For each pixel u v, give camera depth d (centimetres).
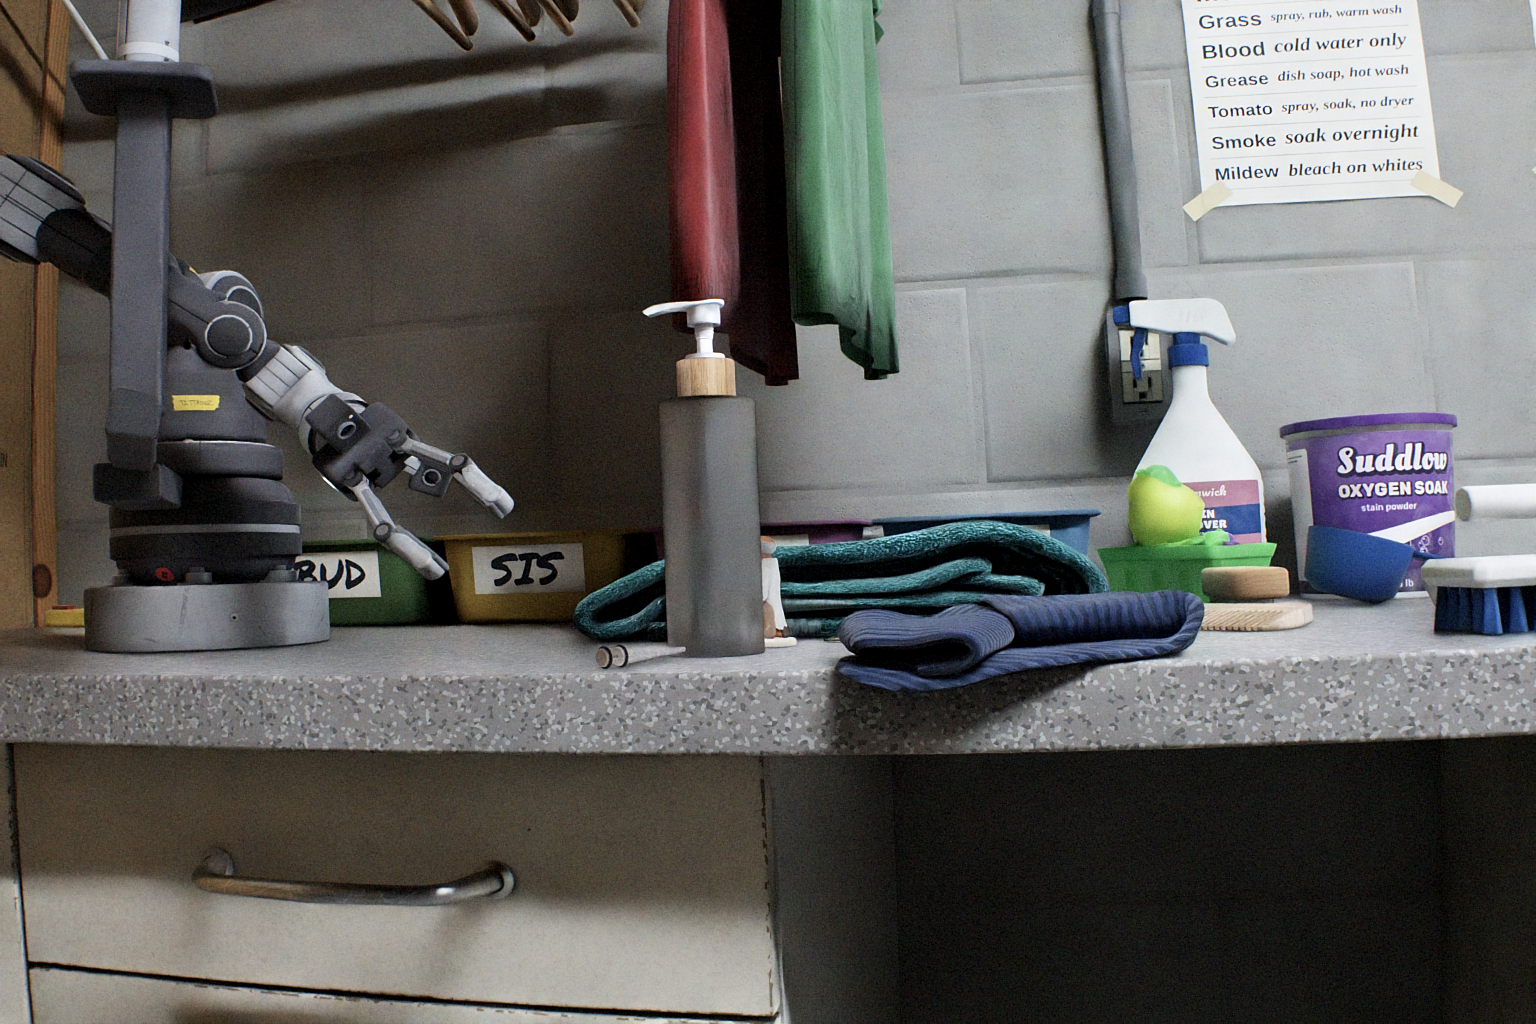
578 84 124.4
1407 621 66.7
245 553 82.9
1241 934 108.5
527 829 60.7
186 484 82.0
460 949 61.2
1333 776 107.7
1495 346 106.4
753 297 88.8
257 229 131.0
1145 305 102.3
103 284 70.1
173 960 64.4
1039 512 100.0
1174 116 113.1
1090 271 114.1
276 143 130.9
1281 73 110.7
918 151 117.3
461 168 126.4
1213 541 86.2
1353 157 109.1
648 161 122.5
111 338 54.4
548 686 56.6
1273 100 110.7
